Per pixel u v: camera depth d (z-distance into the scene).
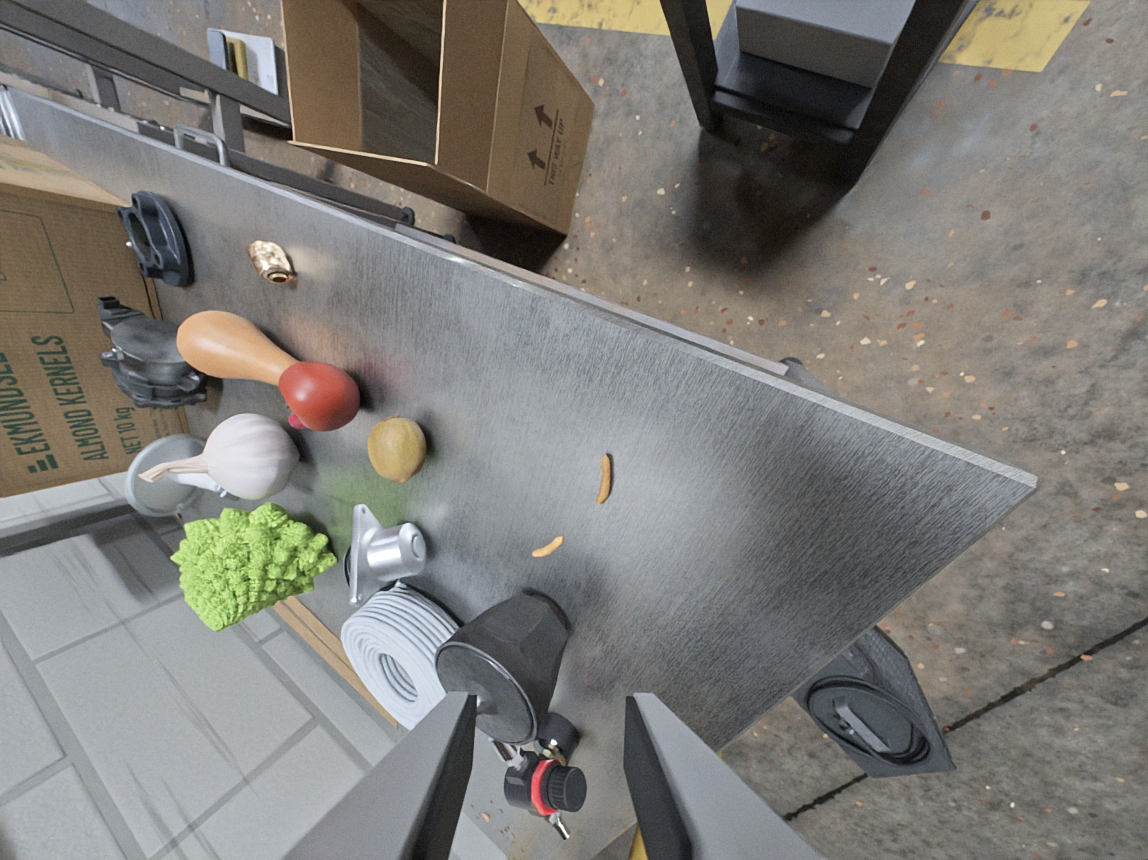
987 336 0.672
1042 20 0.542
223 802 0.504
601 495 0.234
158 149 0.365
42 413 0.449
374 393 0.324
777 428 0.179
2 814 0.443
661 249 0.883
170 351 0.415
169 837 0.465
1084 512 0.684
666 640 0.255
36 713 0.522
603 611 0.275
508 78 0.630
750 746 1.237
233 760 0.540
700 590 0.229
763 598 0.210
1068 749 0.814
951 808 0.980
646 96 0.801
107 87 1.258
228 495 0.502
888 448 0.160
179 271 0.401
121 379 0.420
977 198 0.626
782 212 0.754
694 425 0.198
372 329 0.298
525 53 0.638
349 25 0.701
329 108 0.725
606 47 0.807
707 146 0.778
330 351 0.335
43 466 0.473
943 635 0.859
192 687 0.598
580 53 0.834
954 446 0.152
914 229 0.672
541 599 0.298
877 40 0.467
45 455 0.469
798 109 0.591
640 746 0.065
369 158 0.637
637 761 0.066
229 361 0.336
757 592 0.211
